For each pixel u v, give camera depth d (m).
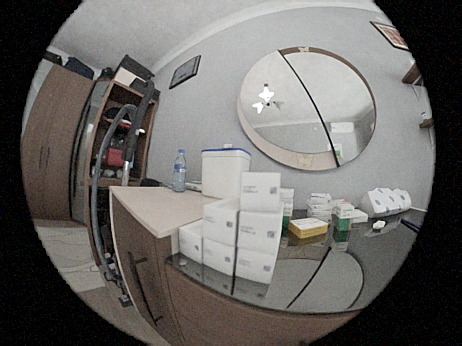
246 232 0.134
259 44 0.743
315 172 0.459
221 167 0.464
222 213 0.152
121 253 0.250
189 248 0.159
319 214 0.281
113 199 0.307
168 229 0.159
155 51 1.341
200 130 0.829
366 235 0.129
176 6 0.724
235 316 0.067
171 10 0.762
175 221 0.194
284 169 0.531
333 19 0.439
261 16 0.816
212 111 0.811
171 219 0.200
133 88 0.935
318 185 0.442
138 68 1.267
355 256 0.092
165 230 0.154
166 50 1.366
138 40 1.060
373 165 0.314
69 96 0.744
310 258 0.136
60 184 0.657
